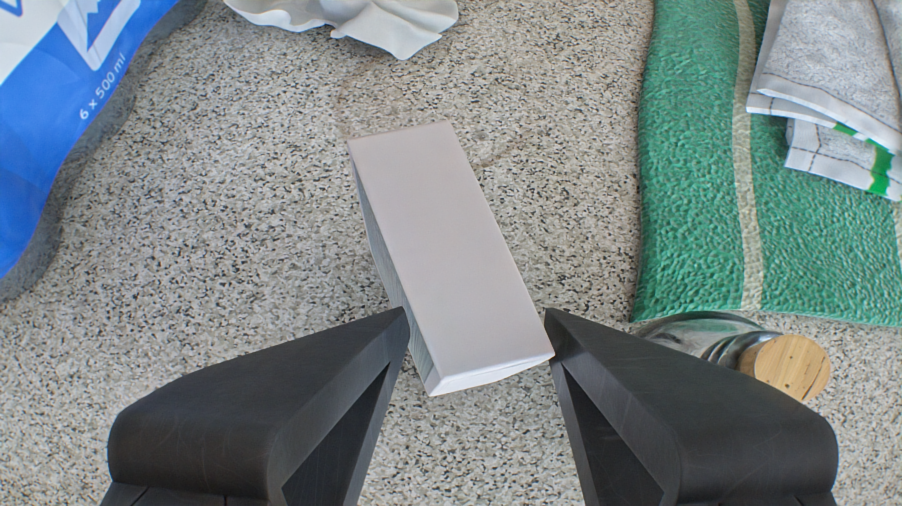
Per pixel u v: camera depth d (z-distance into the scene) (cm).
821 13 23.1
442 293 11.9
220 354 20.1
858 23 23.3
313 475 10.6
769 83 22.5
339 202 21.9
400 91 23.3
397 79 23.5
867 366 21.4
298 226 21.5
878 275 22.2
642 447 8.1
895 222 23.1
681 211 22.3
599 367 10.2
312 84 23.2
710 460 6.9
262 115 22.7
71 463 18.6
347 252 21.4
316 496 10.3
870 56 22.7
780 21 24.5
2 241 16.8
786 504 6.8
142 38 20.6
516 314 11.9
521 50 24.3
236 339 20.3
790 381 10.8
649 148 22.9
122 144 22.0
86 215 21.1
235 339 20.3
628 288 21.7
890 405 21.0
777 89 22.3
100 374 19.6
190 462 6.9
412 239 12.2
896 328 21.9
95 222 21.1
